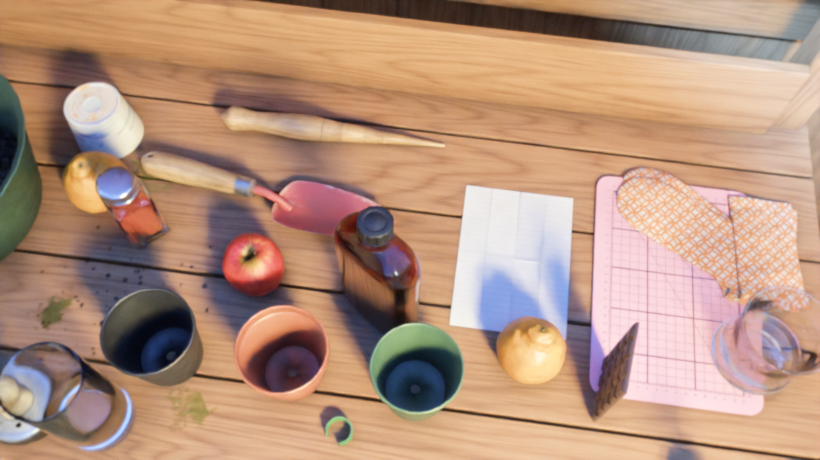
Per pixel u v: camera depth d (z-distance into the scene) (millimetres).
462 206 885
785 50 984
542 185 899
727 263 848
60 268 841
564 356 762
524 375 752
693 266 852
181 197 883
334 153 913
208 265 846
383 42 874
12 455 752
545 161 914
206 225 868
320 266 848
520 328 753
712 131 937
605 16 918
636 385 791
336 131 901
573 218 880
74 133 874
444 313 826
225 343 806
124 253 850
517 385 792
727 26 906
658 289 839
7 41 970
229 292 832
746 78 847
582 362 804
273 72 954
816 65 835
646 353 806
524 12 982
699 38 981
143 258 848
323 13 854
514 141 930
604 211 881
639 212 876
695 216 875
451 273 847
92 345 803
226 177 861
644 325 820
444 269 849
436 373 794
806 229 879
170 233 862
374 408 779
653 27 977
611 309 827
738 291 830
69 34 940
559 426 793
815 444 771
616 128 937
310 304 828
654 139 931
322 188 882
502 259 854
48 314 817
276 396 705
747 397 787
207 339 808
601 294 835
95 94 871
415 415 716
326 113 939
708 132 937
